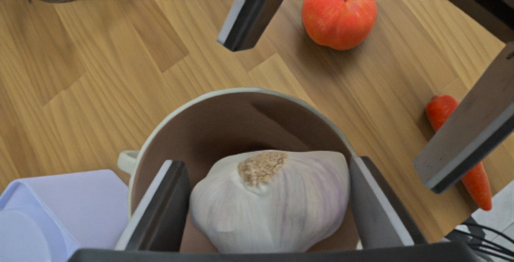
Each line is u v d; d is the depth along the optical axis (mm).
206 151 232
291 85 352
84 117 367
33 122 373
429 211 331
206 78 359
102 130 364
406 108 341
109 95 367
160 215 90
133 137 361
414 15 347
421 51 344
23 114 375
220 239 104
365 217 104
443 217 330
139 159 160
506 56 90
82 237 221
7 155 373
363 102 345
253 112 191
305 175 107
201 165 238
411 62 344
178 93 360
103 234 245
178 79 362
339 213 104
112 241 252
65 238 219
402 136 339
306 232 102
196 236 212
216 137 224
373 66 347
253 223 105
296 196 102
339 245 174
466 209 328
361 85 346
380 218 90
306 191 102
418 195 334
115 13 374
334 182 105
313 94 349
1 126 377
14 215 203
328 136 164
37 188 222
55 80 374
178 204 108
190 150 208
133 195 160
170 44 365
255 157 121
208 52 361
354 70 348
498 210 1170
